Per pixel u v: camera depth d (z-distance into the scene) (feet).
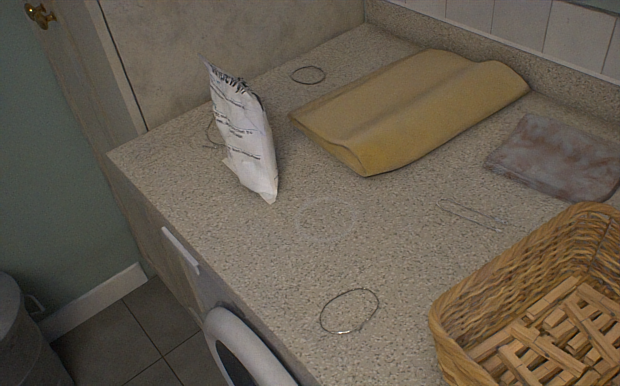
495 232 2.301
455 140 2.775
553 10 2.728
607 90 2.678
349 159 2.665
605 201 2.369
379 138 2.609
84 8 2.670
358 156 2.571
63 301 5.591
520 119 2.849
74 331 5.758
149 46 2.931
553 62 2.858
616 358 1.726
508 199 2.434
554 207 2.372
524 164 2.551
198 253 2.386
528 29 2.893
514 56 3.003
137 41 2.874
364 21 3.913
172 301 5.922
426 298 2.092
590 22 2.611
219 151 2.900
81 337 5.694
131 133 3.271
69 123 4.736
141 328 5.703
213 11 3.082
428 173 2.612
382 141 2.602
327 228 2.413
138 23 2.831
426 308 2.059
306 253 2.318
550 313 1.966
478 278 1.748
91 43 3.028
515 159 2.581
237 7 3.172
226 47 3.254
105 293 5.834
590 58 2.704
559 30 2.757
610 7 2.524
